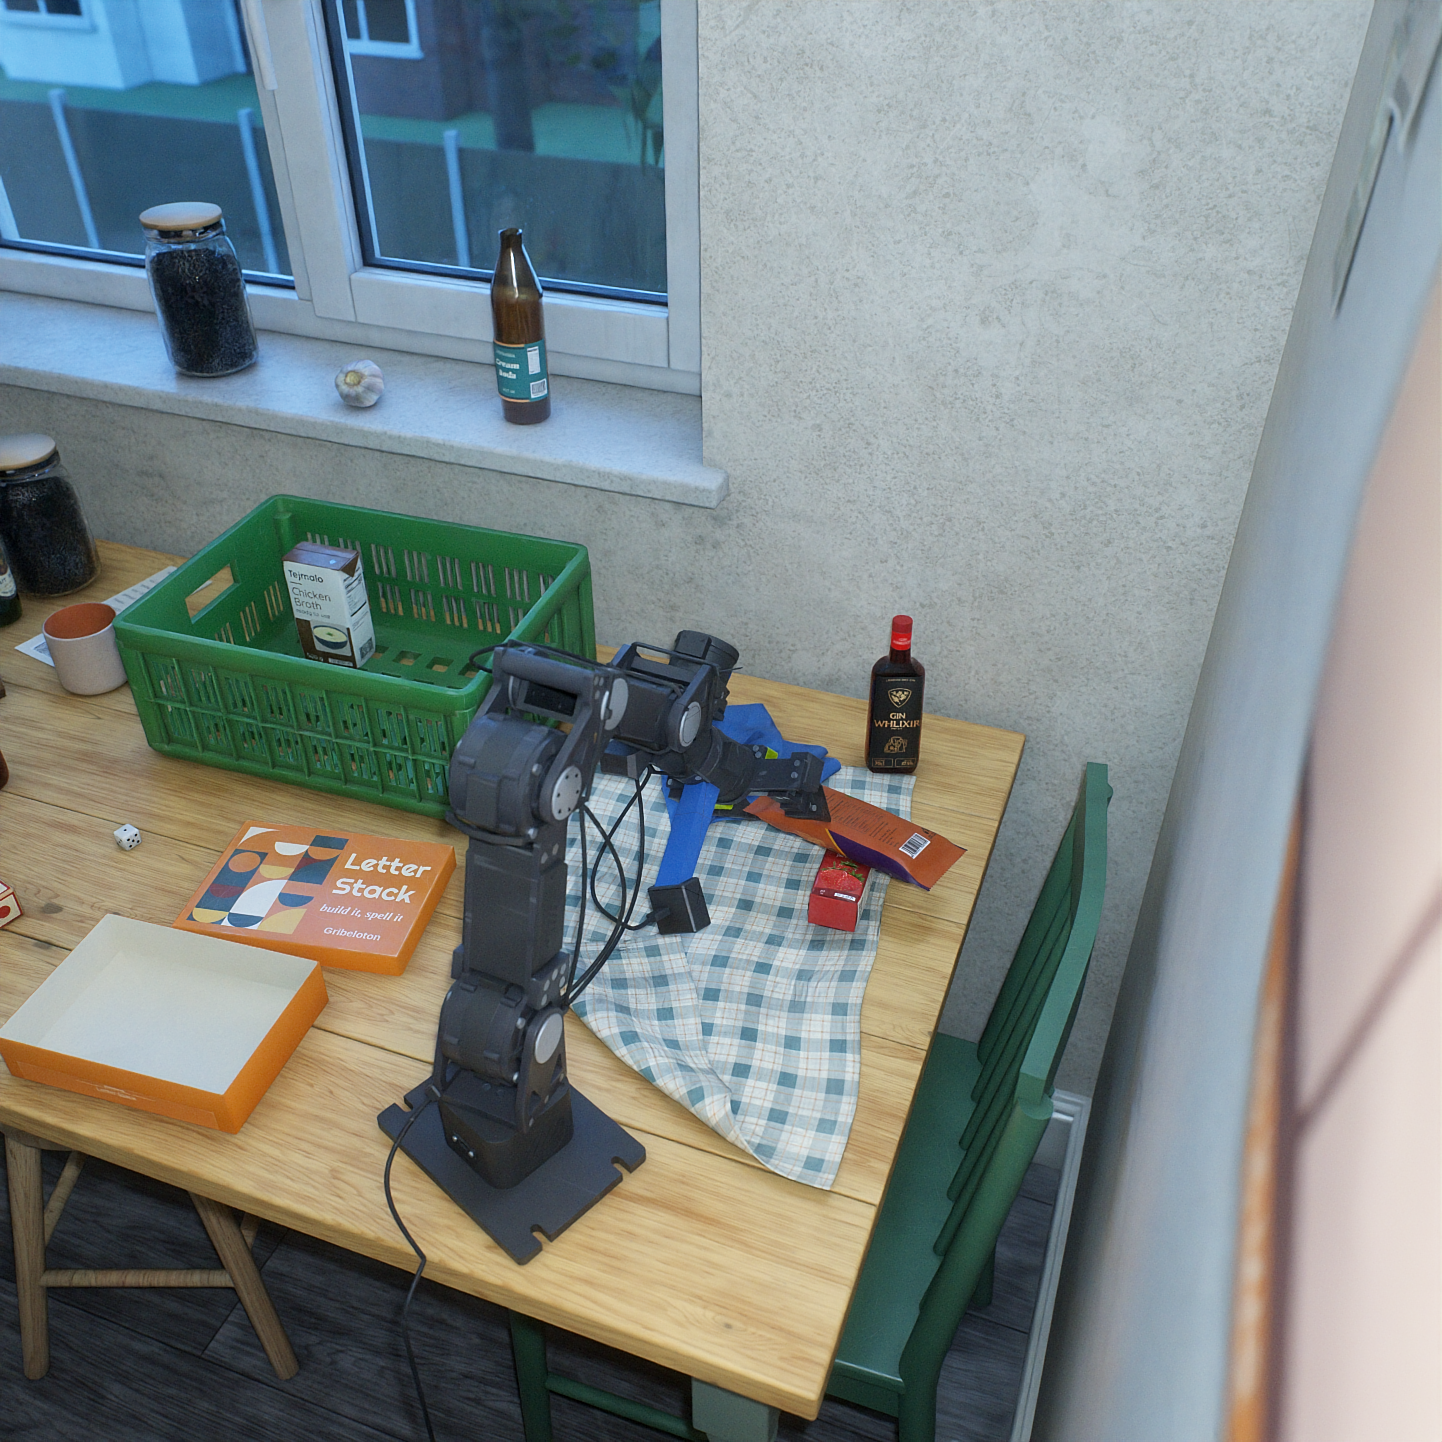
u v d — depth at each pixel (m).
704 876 1.306
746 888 1.293
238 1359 1.689
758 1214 1.015
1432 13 0.575
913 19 1.156
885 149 1.224
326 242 1.663
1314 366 0.819
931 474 1.388
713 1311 0.954
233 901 1.249
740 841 1.346
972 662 1.499
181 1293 1.760
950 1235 1.275
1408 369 0.357
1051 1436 1.088
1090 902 1.082
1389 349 0.495
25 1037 1.128
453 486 1.617
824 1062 1.124
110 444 1.779
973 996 1.792
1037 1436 1.313
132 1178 1.897
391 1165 1.050
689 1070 1.101
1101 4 1.102
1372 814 0.296
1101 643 1.429
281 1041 1.115
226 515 1.778
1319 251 1.016
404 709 1.292
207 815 1.382
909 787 1.412
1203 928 0.722
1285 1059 0.338
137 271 1.839
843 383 1.366
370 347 1.755
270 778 1.422
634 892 1.172
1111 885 1.606
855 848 1.230
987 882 1.672
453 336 1.675
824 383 1.373
